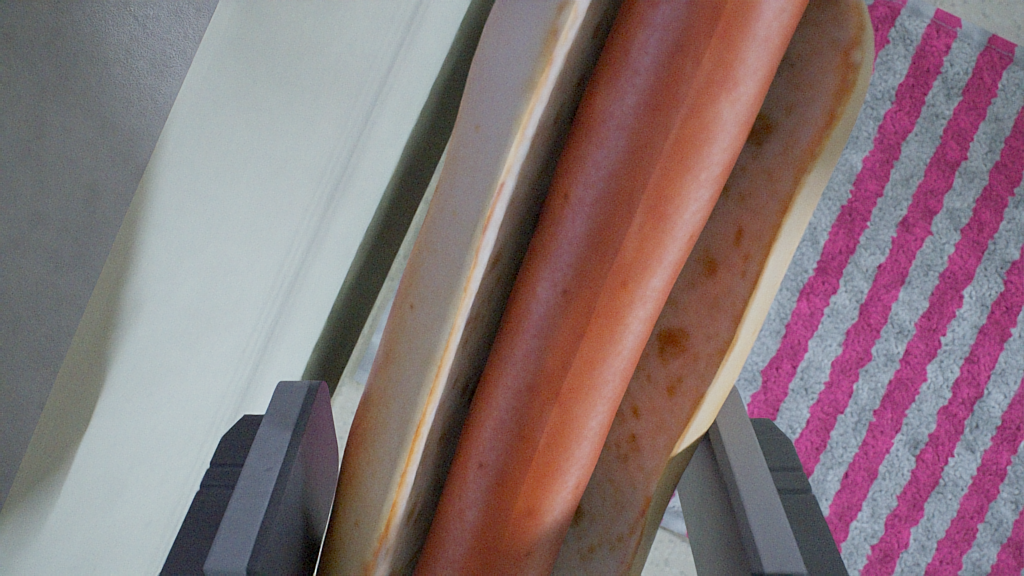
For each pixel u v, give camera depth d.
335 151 0.276
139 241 0.173
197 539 0.095
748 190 0.093
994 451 0.349
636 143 0.080
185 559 0.093
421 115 0.375
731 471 0.101
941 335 0.348
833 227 0.349
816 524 0.098
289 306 0.306
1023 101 0.344
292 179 0.248
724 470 0.101
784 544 0.091
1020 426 0.348
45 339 0.164
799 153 0.087
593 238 0.085
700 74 0.076
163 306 0.199
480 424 0.099
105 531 0.227
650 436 0.107
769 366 0.352
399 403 0.098
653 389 0.107
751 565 0.088
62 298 0.164
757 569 0.088
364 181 0.330
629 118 0.080
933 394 0.349
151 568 0.284
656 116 0.079
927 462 0.351
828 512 0.353
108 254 0.163
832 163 0.088
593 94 0.084
